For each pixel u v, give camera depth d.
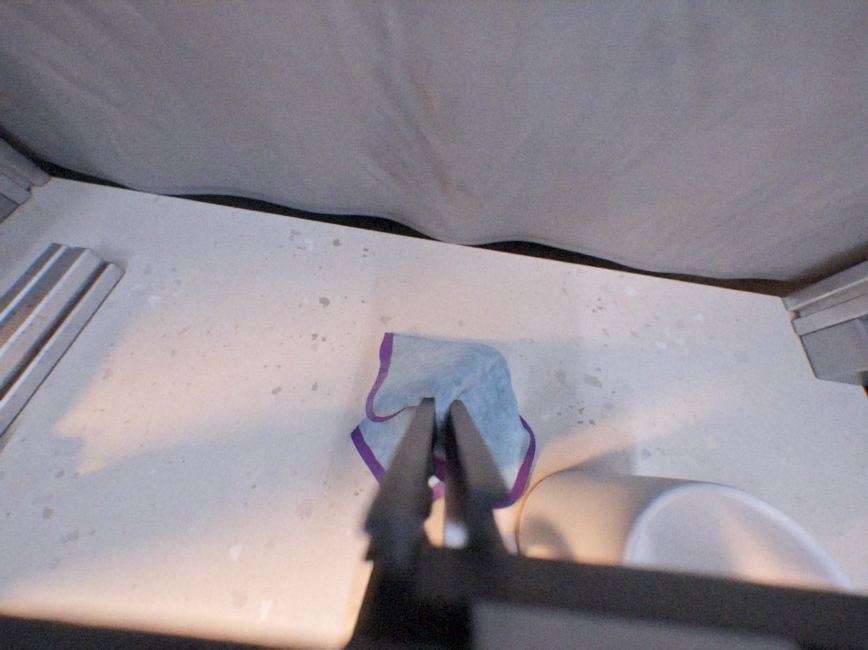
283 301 0.242
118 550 0.170
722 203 0.206
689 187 0.203
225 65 0.183
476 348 0.172
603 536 0.103
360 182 0.252
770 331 0.255
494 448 0.198
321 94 0.191
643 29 0.144
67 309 0.215
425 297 0.251
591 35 0.146
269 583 0.167
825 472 0.209
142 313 0.231
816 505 0.199
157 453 0.191
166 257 0.254
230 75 0.187
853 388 0.237
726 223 0.220
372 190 0.259
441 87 0.168
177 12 0.165
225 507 0.181
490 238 0.274
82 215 0.268
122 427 0.196
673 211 0.220
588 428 0.212
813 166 0.178
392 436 0.194
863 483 0.207
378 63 0.173
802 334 0.252
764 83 0.151
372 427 0.199
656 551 0.162
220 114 0.215
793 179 0.186
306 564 0.171
